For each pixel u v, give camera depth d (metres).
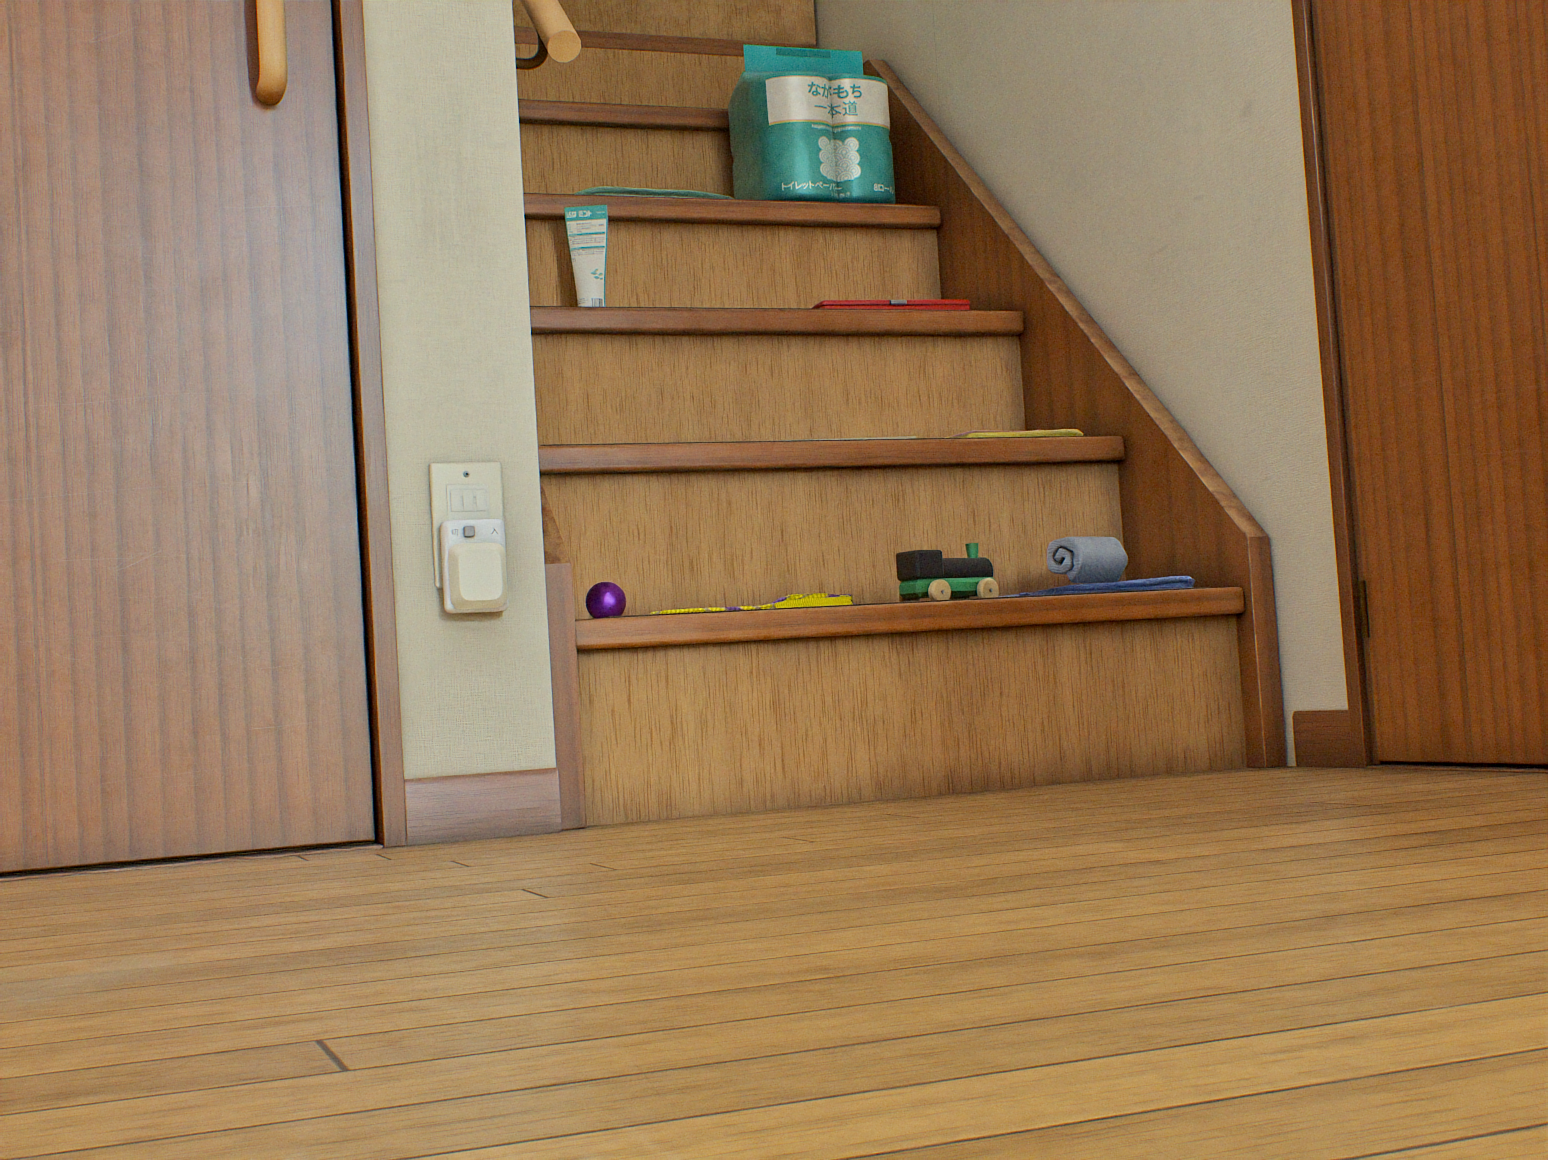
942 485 2.368
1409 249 1.966
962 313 2.631
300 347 1.844
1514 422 1.838
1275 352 2.190
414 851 1.746
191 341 1.810
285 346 1.840
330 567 1.839
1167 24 2.367
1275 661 2.201
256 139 1.845
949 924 0.996
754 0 3.405
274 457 1.828
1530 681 1.832
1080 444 2.414
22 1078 0.723
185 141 1.821
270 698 1.810
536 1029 0.758
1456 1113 0.528
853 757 2.049
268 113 1.850
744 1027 0.733
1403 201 1.972
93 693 1.756
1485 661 1.887
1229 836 1.383
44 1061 0.757
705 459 2.239
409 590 1.848
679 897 1.211
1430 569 1.956
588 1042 0.722
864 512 2.329
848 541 2.318
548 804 1.873
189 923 1.244
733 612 1.993
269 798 1.803
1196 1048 0.639
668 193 2.838
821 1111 0.581
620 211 2.716
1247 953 0.835
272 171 1.848
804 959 0.903
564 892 1.289
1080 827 1.543
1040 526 2.411
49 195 1.775
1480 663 1.894
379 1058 0.717
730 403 2.527
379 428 1.842
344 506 1.848
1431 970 0.762
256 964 1.014
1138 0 2.426
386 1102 0.636
